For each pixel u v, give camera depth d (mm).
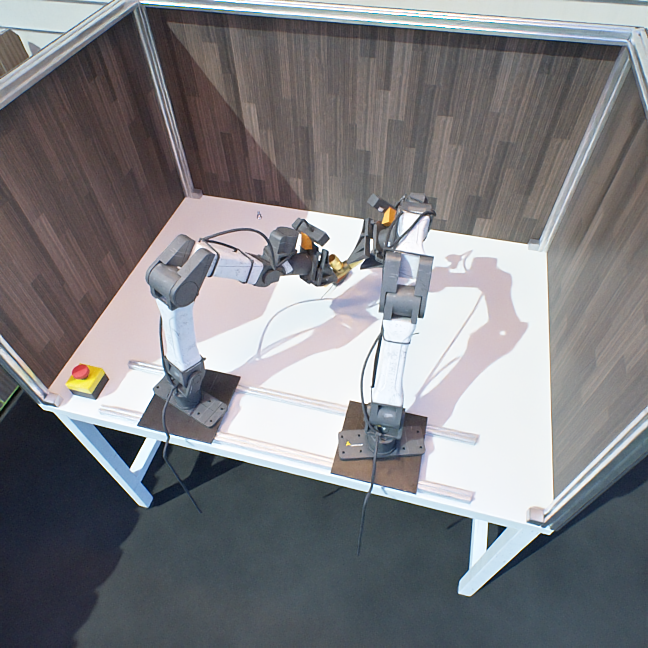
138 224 1558
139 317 1451
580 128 1295
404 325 968
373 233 1226
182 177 1745
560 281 1370
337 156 1549
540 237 1584
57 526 1883
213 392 1253
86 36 1167
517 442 1179
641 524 1844
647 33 1076
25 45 1952
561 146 1344
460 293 1486
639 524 1845
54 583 1759
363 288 1507
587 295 1129
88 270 1367
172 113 1573
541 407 1237
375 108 1397
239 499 1934
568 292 1277
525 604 1687
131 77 1389
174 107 1564
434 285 1509
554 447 1153
